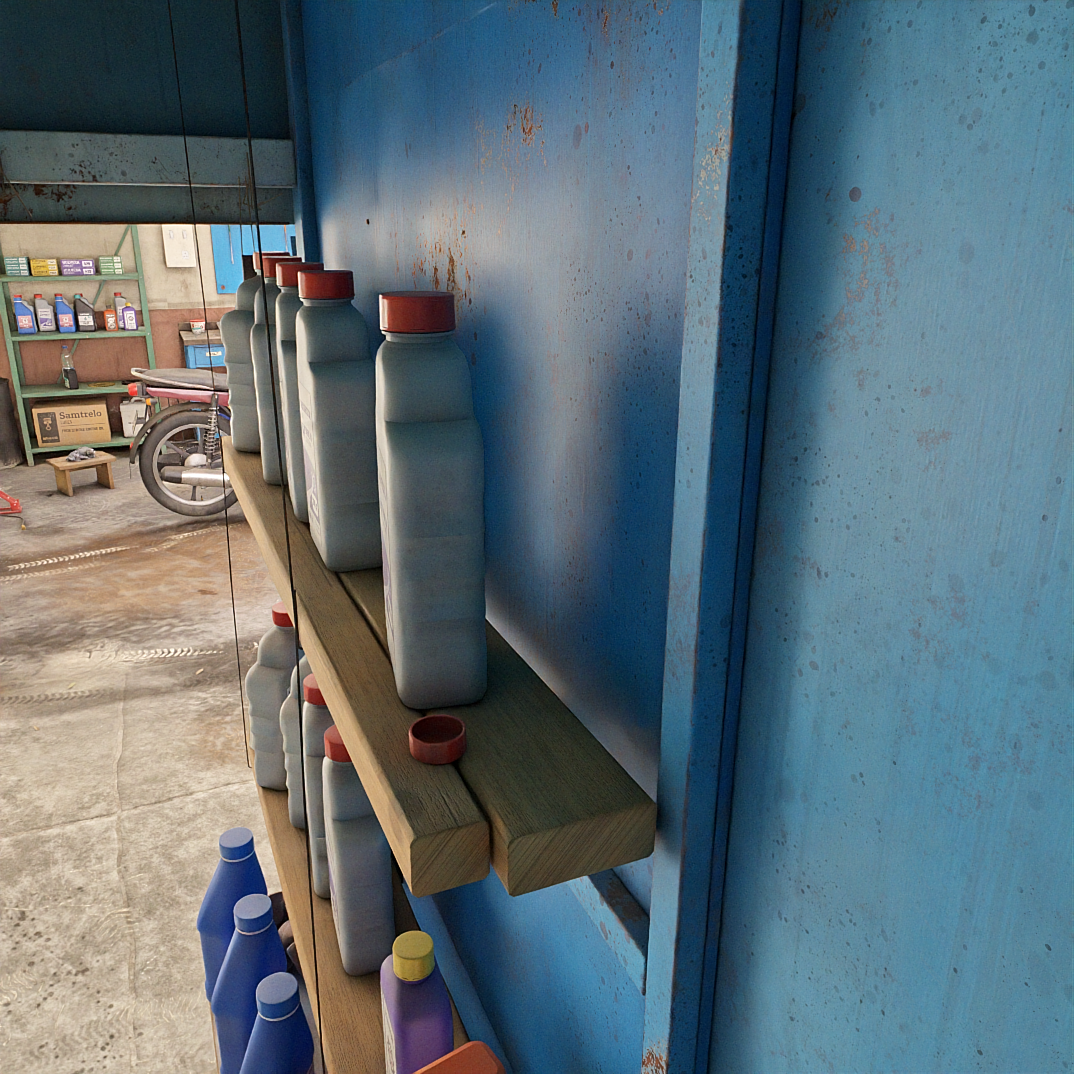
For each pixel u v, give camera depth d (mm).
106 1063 2020
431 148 781
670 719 483
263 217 1314
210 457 5077
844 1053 432
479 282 716
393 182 899
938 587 343
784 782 448
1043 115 281
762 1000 491
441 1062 688
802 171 382
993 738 329
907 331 341
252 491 1048
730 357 405
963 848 348
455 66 705
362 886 952
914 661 359
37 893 2441
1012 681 318
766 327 408
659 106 455
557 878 486
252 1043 1053
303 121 1222
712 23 376
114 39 1146
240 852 1306
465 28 676
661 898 519
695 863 495
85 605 4155
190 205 1273
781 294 404
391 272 947
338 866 944
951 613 339
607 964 655
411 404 548
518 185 624
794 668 429
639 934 567
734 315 400
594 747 547
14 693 3391
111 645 3772
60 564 4637
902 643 364
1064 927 311
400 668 578
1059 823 308
